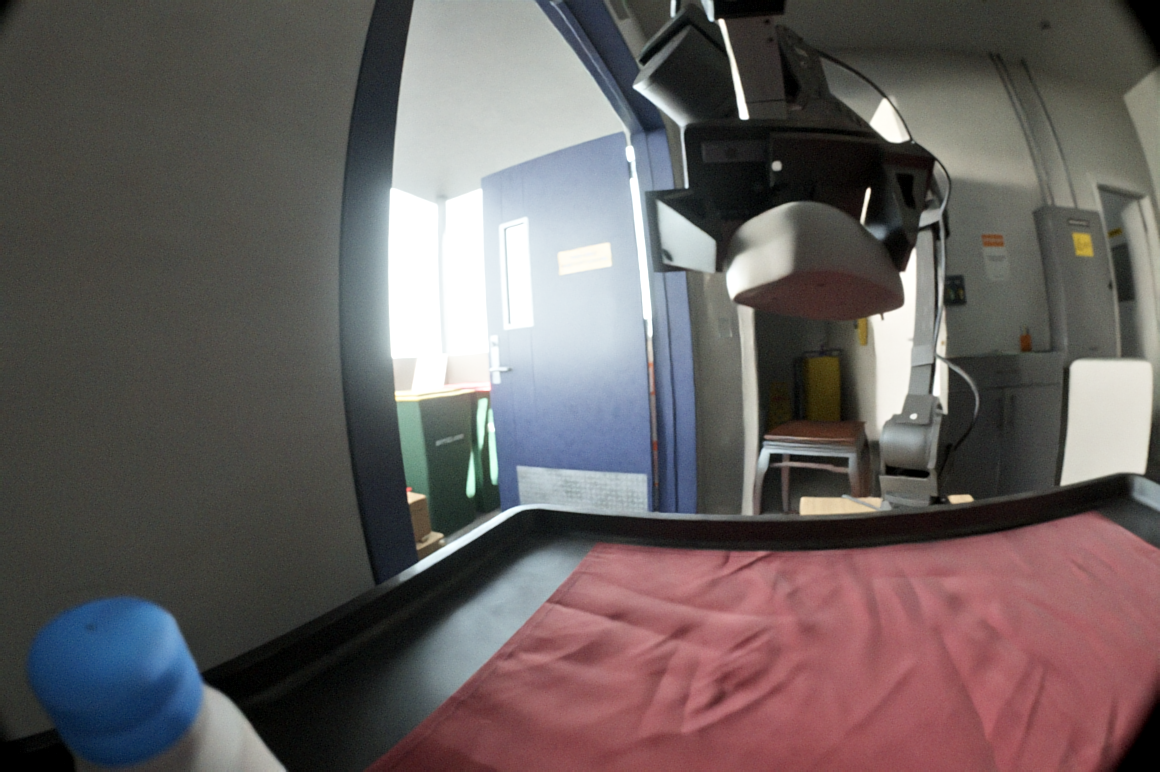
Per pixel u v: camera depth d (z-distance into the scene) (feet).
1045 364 3.514
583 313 6.930
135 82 0.305
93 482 0.318
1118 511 0.303
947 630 0.384
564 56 5.568
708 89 0.621
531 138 8.401
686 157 0.585
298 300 0.742
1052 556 0.372
